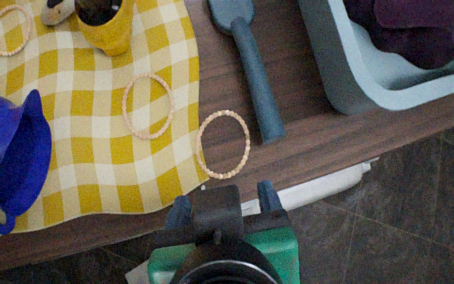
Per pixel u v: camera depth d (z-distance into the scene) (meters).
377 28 0.423
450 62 0.448
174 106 0.417
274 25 0.444
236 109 0.421
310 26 0.419
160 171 0.403
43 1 0.434
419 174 1.459
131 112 0.413
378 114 0.431
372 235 1.400
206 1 0.445
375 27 0.426
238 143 0.414
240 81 0.428
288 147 0.417
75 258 1.322
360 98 0.343
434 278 1.379
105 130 0.408
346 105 0.388
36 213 0.385
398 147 0.425
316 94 0.430
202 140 0.413
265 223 0.185
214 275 0.143
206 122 0.410
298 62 0.437
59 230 0.385
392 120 0.431
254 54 0.390
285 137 0.419
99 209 0.391
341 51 0.338
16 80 0.413
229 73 0.429
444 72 0.445
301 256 1.372
